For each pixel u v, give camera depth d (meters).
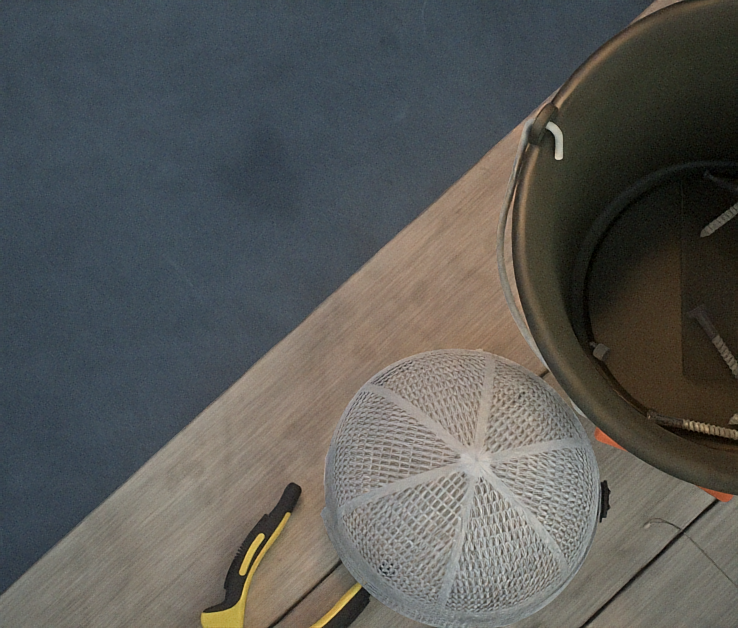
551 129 1.337
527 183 1.339
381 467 1.547
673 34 1.364
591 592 1.530
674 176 1.580
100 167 2.471
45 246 2.455
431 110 2.480
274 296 2.443
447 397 1.443
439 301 1.568
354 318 1.566
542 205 1.346
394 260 1.573
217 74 2.490
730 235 1.568
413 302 1.568
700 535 1.537
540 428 1.551
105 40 2.498
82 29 2.500
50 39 2.498
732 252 1.566
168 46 2.496
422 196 2.463
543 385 1.481
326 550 1.537
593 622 1.526
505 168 1.585
